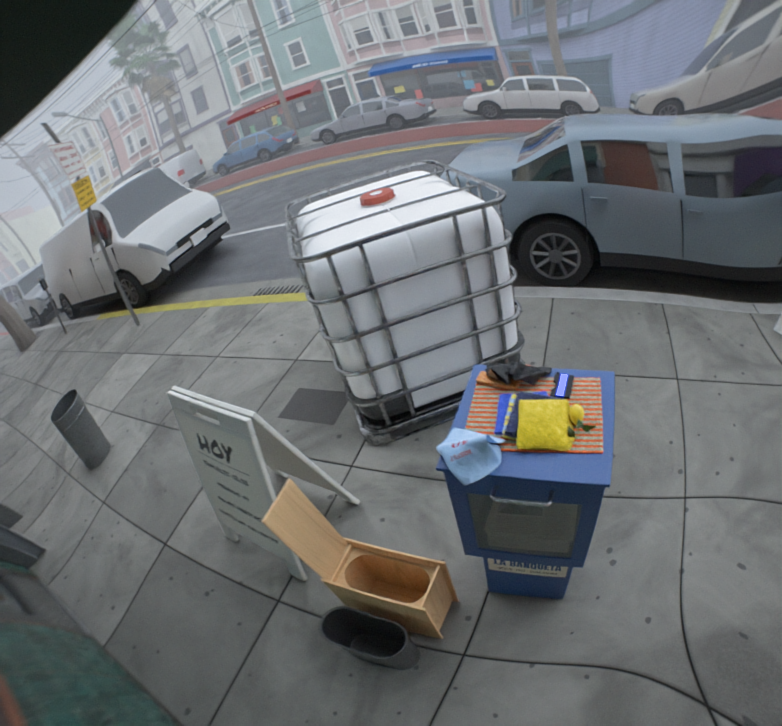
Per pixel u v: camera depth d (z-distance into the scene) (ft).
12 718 3.438
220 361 12.418
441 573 4.858
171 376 12.614
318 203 8.680
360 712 4.298
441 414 8.513
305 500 4.813
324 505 7.504
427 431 8.265
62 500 9.234
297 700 4.567
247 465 5.532
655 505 5.560
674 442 6.285
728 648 3.694
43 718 3.478
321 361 11.029
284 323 13.107
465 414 3.812
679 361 7.643
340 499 7.526
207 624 5.876
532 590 5.053
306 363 11.102
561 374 3.792
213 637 5.645
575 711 3.621
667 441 6.367
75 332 21.013
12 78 3.481
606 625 4.377
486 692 4.181
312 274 6.395
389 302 6.721
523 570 4.709
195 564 6.983
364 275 6.382
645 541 5.166
